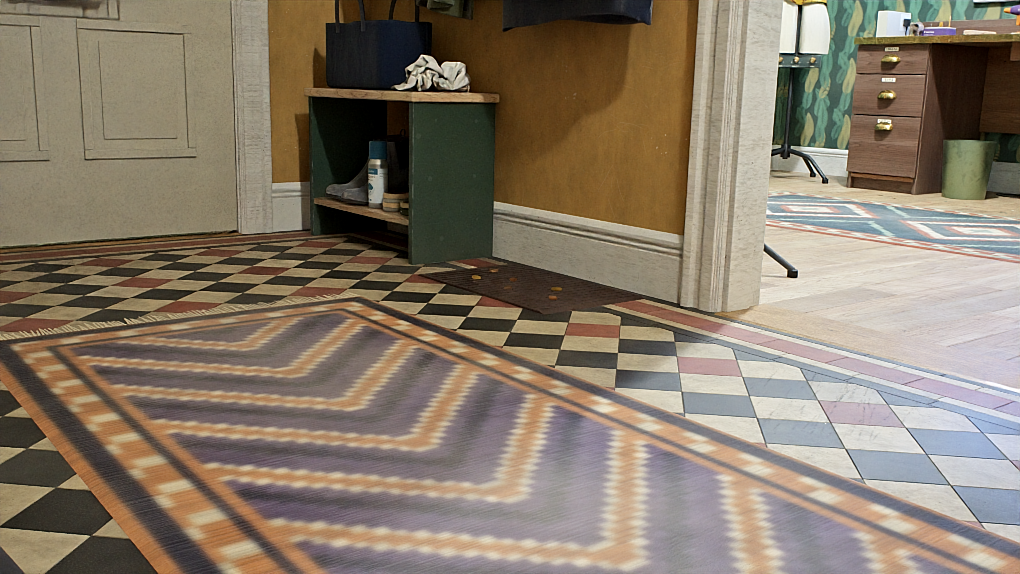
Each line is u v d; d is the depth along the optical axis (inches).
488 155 104.98
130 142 109.98
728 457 50.12
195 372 62.19
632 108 89.73
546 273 97.90
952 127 190.54
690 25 83.24
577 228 96.89
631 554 39.42
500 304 84.59
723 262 82.89
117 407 55.27
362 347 69.05
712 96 81.23
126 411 54.65
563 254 98.59
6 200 103.33
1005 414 58.69
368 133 121.27
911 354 71.28
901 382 64.68
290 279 92.85
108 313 77.79
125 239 112.08
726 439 52.70
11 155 102.61
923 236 130.70
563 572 37.82
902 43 183.76
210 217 117.14
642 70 88.23
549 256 100.39
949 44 184.61
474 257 106.26
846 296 91.70
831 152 226.50
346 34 110.65
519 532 41.11
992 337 77.50
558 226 99.11
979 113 195.83
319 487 45.12
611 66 91.33
